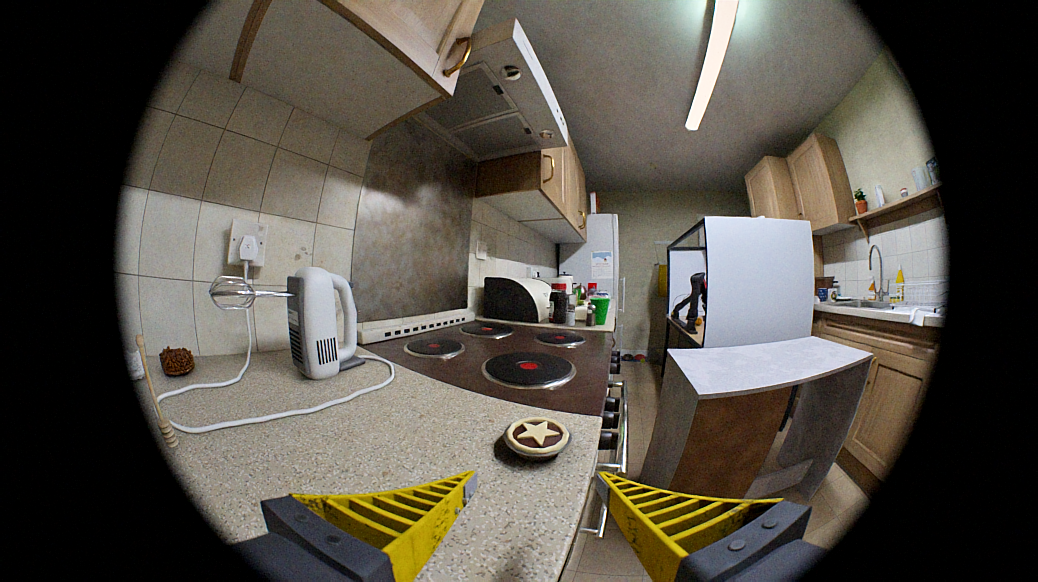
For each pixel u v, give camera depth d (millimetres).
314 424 148
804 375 336
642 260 3050
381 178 570
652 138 1815
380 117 419
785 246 867
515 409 280
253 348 228
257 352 232
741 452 369
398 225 645
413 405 257
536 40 932
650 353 2648
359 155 491
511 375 397
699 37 666
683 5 507
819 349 433
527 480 148
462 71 476
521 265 1565
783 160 1174
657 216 3009
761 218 946
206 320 130
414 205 704
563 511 110
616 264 2192
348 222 485
